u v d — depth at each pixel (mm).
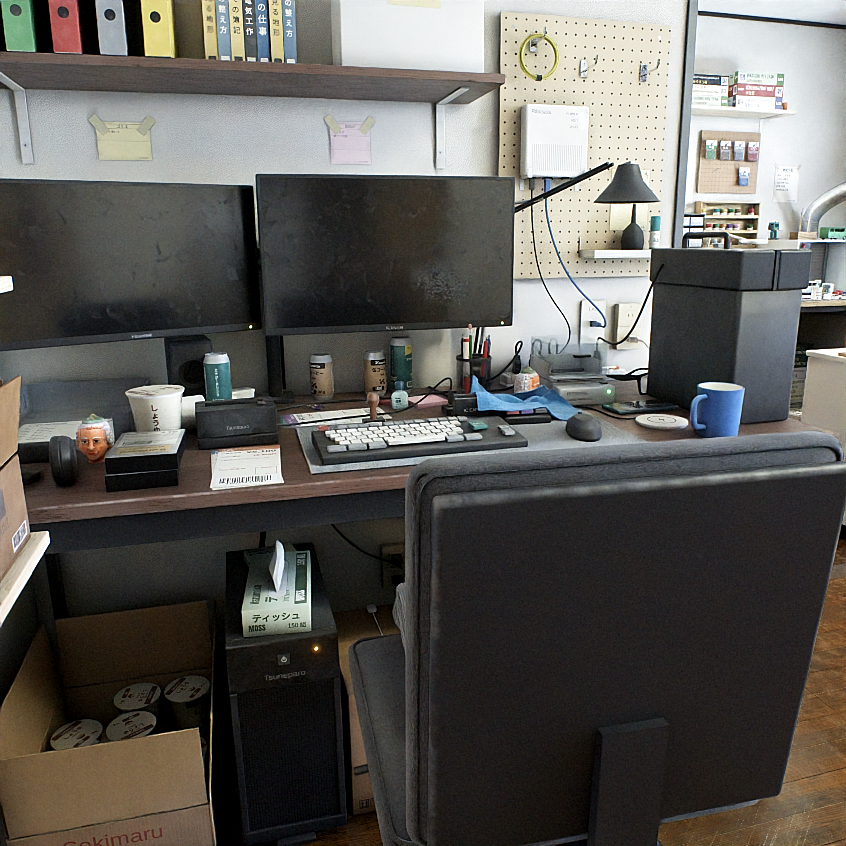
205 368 1461
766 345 1377
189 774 1226
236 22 1357
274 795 1292
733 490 633
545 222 1763
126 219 1323
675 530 634
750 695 721
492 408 1401
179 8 1470
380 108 1620
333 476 1122
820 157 4538
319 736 1287
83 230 1286
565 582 627
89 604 1708
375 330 1533
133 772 1196
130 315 1360
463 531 589
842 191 4213
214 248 1427
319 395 1640
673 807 750
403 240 1503
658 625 665
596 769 699
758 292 1345
